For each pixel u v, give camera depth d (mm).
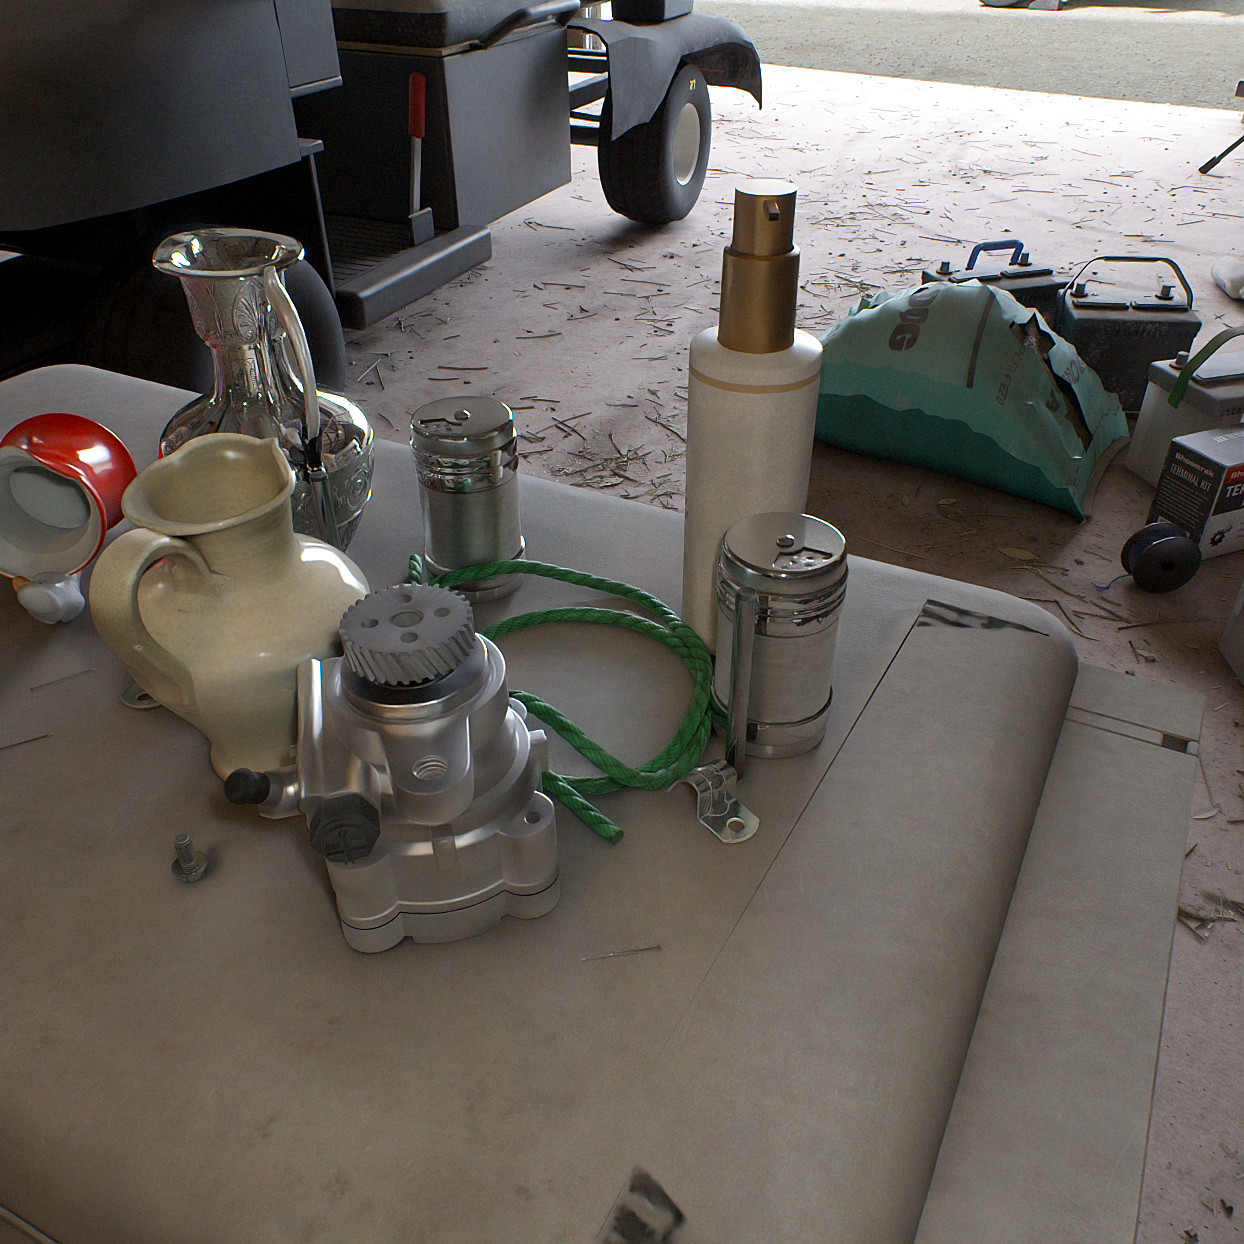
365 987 371
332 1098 339
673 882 408
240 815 437
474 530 536
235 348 497
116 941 388
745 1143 327
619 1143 326
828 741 472
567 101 2664
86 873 413
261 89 1662
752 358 443
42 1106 347
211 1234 318
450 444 509
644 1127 330
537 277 2965
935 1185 344
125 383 796
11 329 1889
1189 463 1729
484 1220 309
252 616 394
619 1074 344
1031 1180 345
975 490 1969
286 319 452
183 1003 367
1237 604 1505
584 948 383
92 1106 342
